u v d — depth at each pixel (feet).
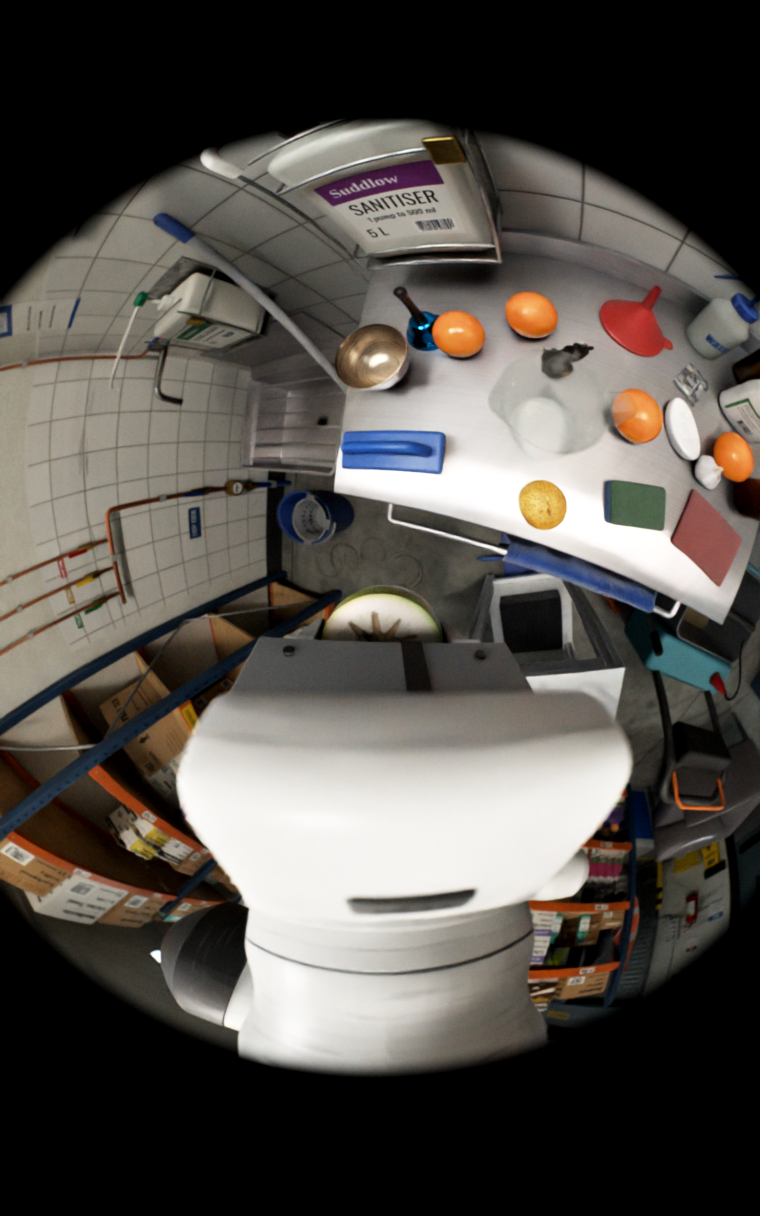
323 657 0.422
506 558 1.465
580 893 4.229
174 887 2.741
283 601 5.941
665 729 1.291
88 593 2.349
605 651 1.525
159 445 2.666
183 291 0.703
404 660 0.421
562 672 1.540
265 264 0.803
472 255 0.481
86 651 2.415
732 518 0.579
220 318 1.064
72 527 1.904
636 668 3.457
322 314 1.682
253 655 0.412
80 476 1.779
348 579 5.500
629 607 2.462
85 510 2.014
